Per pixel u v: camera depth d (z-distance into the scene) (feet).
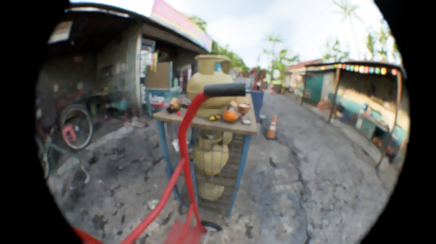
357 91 9.497
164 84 8.302
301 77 32.635
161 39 10.359
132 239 0.242
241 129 1.598
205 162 2.252
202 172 2.548
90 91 8.350
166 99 16.137
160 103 9.522
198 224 1.655
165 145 2.127
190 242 1.728
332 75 16.485
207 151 2.313
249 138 1.681
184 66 19.361
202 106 1.853
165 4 6.457
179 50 21.835
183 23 10.199
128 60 7.666
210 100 1.745
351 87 10.979
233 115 1.730
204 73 1.751
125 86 8.578
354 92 10.287
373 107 5.923
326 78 18.878
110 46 7.602
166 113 1.978
